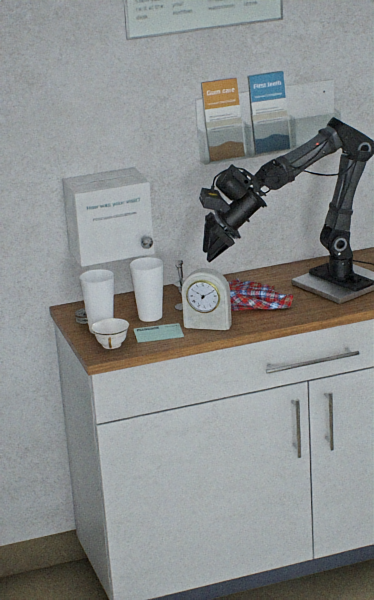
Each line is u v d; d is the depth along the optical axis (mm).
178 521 4017
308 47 4098
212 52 4008
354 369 4038
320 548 4211
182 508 4007
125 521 3960
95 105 3949
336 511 4185
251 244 4253
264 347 3917
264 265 4291
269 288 4094
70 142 3961
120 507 3940
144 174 4066
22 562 4359
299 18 4059
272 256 4289
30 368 4153
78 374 3928
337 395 4048
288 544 4168
